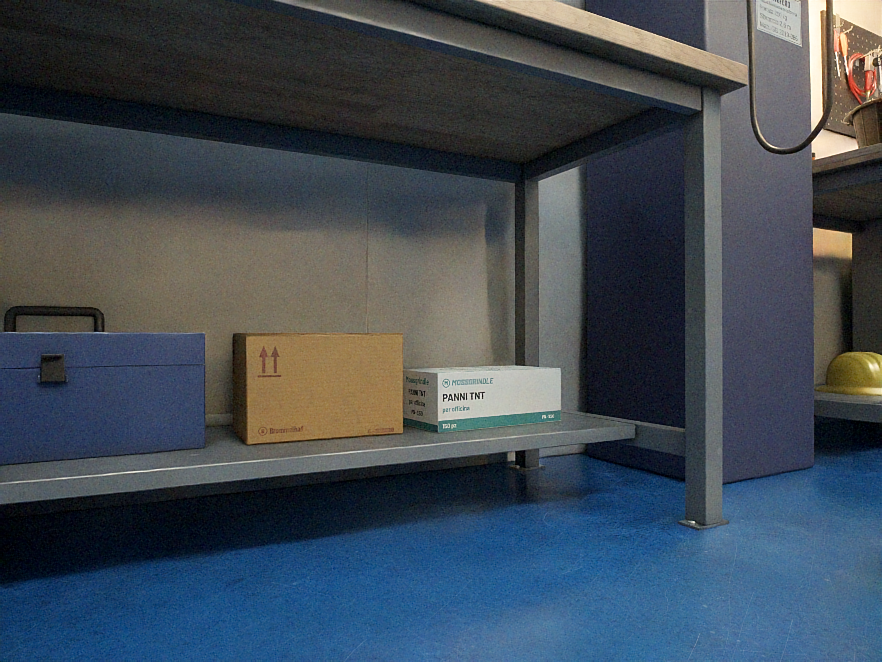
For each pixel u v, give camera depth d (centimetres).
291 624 77.0
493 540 109.4
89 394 94.2
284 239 148.3
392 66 108.0
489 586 89.0
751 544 106.2
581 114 131.4
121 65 106.5
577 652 70.0
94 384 94.6
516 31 95.5
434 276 167.7
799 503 132.1
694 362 117.4
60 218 126.1
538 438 118.6
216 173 140.9
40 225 124.4
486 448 113.0
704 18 147.8
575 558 100.2
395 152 150.9
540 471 165.9
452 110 129.2
